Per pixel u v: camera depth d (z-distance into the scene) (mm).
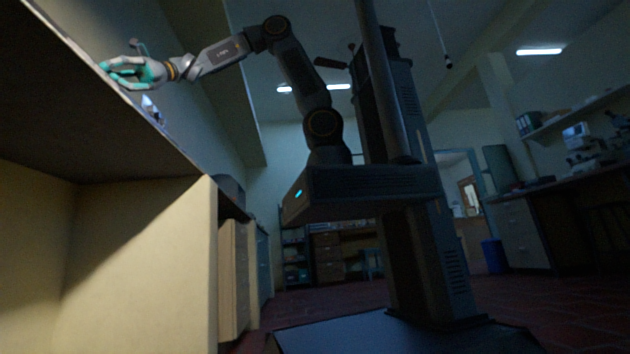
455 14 3230
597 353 919
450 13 3206
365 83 874
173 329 814
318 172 510
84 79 453
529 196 2548
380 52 684
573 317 1299
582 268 2409
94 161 761
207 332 825
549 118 2644
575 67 2528
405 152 596
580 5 3333
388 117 628
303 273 4010
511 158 3276
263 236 2956
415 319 649
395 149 602
